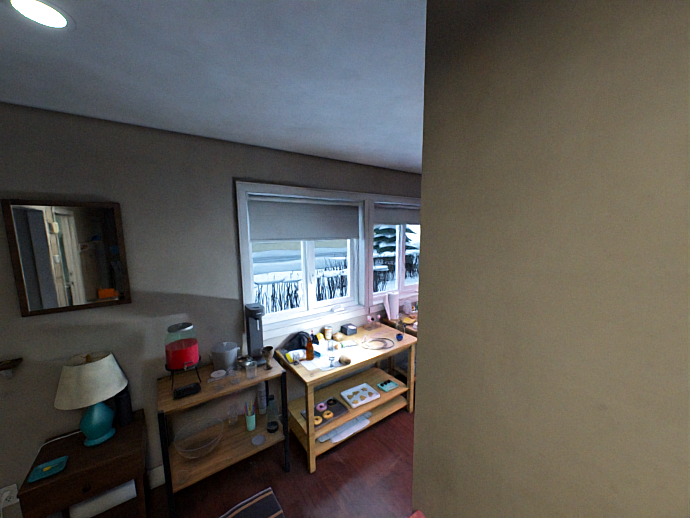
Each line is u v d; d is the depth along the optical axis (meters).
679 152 0.399
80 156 1.487
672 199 0.408
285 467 1.975
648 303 0.438
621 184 0.451
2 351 1.396
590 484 0.520
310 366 2.010
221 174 1.910
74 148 1.471
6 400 1.422
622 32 0.435
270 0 0.748
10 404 1.432
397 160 2.503
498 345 0.642
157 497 1.795
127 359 1.707
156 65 1.035
